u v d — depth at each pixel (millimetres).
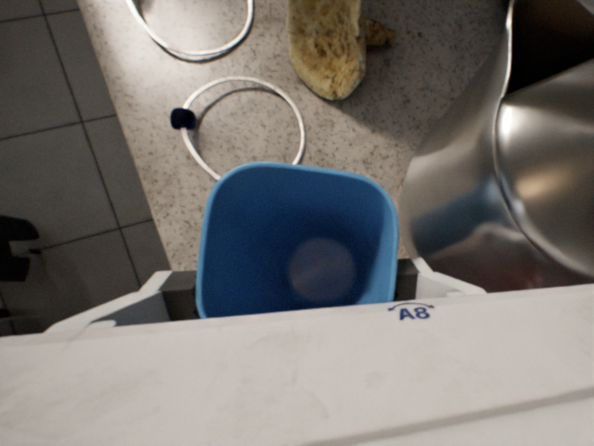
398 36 222
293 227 176
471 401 56
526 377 62
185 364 59
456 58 229
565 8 120
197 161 191
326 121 211
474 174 116
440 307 82
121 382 55
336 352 65
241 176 109
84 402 51
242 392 54
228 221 117
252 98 204
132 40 194
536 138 101
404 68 222
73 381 54
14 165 977
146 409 50
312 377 58
